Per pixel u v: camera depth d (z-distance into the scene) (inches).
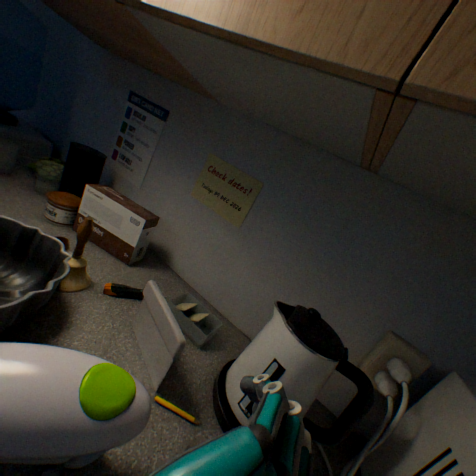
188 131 26.75
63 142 38.72
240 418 14.36
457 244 16.53
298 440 3.36
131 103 30.63
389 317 18.67
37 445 7.50
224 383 16.43
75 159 26.75
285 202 22.04
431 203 17.04
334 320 20.62
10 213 22.71
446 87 6.92
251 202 23.52
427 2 7.04
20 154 35.10
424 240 17.35
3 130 32.48
